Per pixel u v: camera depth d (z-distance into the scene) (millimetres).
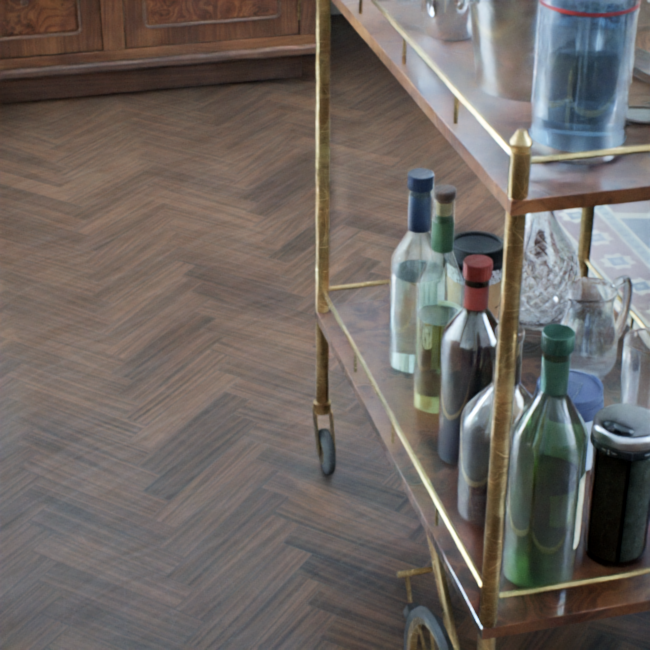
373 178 3374
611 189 1469
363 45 4103
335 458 2381
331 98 3778
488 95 1676
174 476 2412
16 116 3673
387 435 2026
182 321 2831
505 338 1522
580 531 1850
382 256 3056
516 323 1516
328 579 2197
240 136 3573
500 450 1587
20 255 3055
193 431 2520
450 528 1796
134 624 2113
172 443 2490
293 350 2743
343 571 2212
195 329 2806
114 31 3680
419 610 1830
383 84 3859
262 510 2337
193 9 3698
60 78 3749
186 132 3592
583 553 1814
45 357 2720
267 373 2676
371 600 2157
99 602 2152
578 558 1806
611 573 1782
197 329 2806
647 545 1827
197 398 2606
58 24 3634
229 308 2873
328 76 2128
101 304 2885
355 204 3261
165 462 2444
